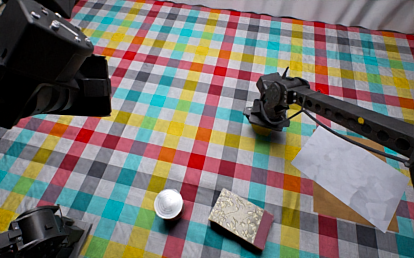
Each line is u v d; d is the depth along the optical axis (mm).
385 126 299
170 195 598
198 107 846
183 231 632
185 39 1040
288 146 760
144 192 688
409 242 611
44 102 230
